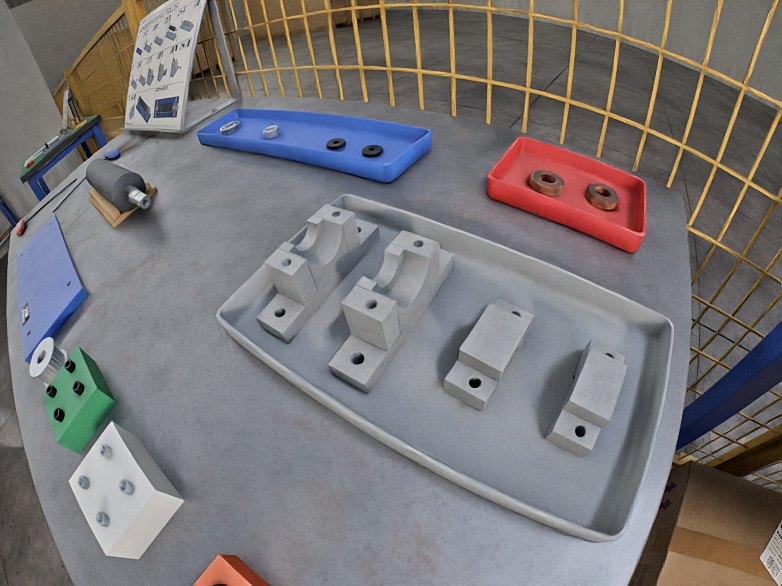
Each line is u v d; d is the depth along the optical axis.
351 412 0.160
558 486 0.141
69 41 5.318
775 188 1.668
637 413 0.156
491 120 2.168
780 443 0.341
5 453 0.817
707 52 0.176
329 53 4.273
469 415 0.172
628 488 0.124
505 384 0.181
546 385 0.177
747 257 1.203
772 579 0.222
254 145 0.381
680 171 1.742
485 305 0.215
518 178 0.302
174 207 0.342
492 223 0.268
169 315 0.238
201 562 0.125
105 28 0.675
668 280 0.215
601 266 0.230
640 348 0.181
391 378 0.190
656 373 0.164
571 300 0.210
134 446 0.154
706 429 0.380
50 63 5.170
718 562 0.284
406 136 0.358
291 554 0.133
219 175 0.372
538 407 0.170
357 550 0.134
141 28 0.535
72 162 2.714
